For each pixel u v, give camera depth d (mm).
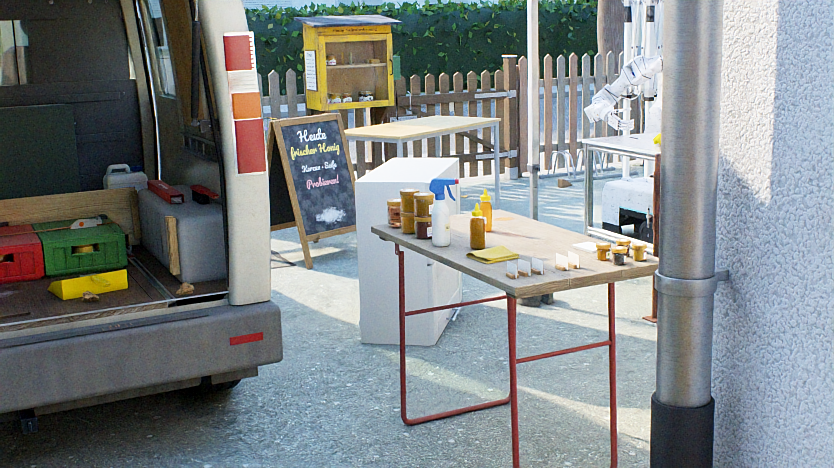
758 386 1449
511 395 3036
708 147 1375
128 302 3410
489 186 8795
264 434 3674
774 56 1349
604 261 3040
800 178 1333
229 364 3440
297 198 6090
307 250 6074
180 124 4329
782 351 1399
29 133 4689
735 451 1508
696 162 1375
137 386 3313
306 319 5064
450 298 5017
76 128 4926
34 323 3247
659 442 1478
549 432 3617
